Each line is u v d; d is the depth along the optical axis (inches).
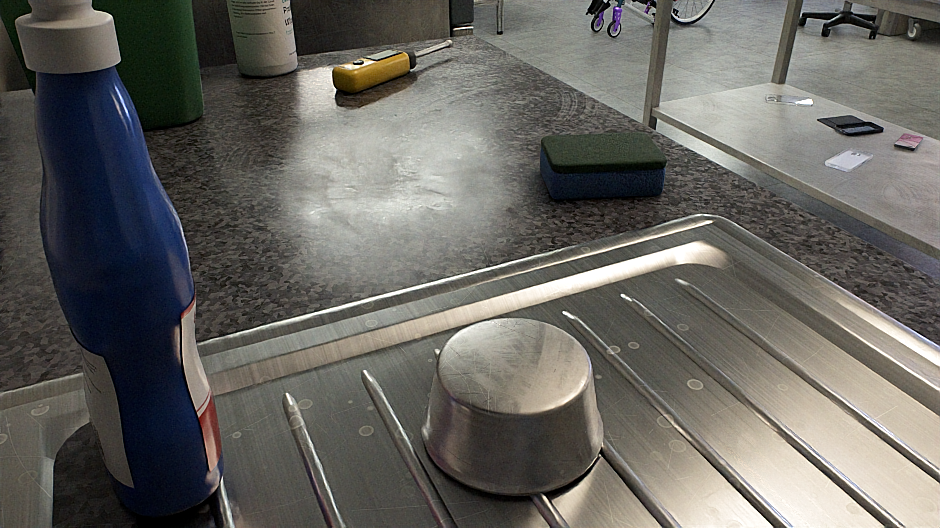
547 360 14.09
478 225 22.13
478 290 18.91
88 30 9.67
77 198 10.12
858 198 81.08
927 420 15.17
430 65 36.46
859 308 18.10
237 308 18.40
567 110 30.82
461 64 36.60
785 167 88.30
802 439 14.71
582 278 19.51
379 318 17.86
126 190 10.35
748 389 16.00
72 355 16.80
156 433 11.93
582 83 148.05
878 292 18.97
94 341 10.90
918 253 90.13
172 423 12.03
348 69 32.28
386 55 34.05
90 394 12.23
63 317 18.08
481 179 24.94
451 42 37.74
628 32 183.18
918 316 18.06
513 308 18.60
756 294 19.18
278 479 13.84
